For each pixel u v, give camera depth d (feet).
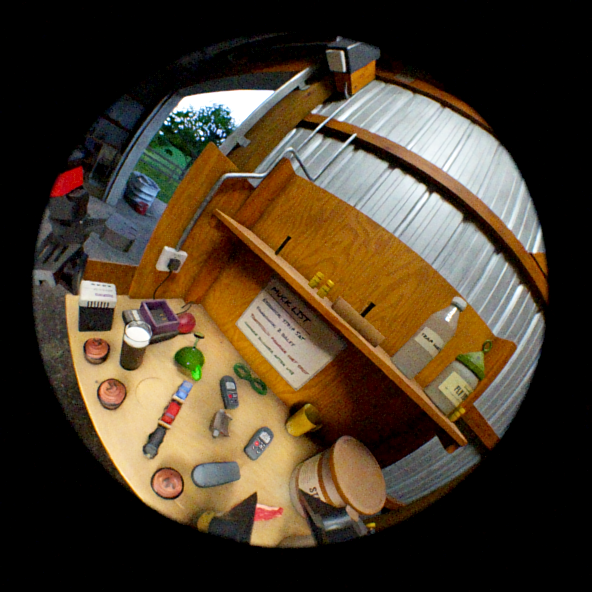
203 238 1.804
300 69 2.084
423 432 1.133
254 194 1.829
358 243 1.693
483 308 1.591
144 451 0.576
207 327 2.133
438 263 1.918
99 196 5.857
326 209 1.823
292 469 1.156
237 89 3.511
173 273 1.788
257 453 1.070
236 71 2.882
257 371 2.062
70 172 0.244
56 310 1.892
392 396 1.490
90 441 1.087
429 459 1.621
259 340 2.039
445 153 1.739
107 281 1.801
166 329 1.422
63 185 0.229
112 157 5.791
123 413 0.704
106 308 0.925
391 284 1.565
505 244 1.378
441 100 1.524
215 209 1.507
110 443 0.486
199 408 1.182
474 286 1.704
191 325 1.728
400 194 2.061
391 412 1.474
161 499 0.418
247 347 2.123
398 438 1.333
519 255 1.241
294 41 2.974
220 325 2.294
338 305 1.227
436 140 1.772
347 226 1.737
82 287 0.763
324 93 2.200
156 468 0.574
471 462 1.261
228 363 1.882
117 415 0.660
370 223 1.650
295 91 2.089
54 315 1.794
